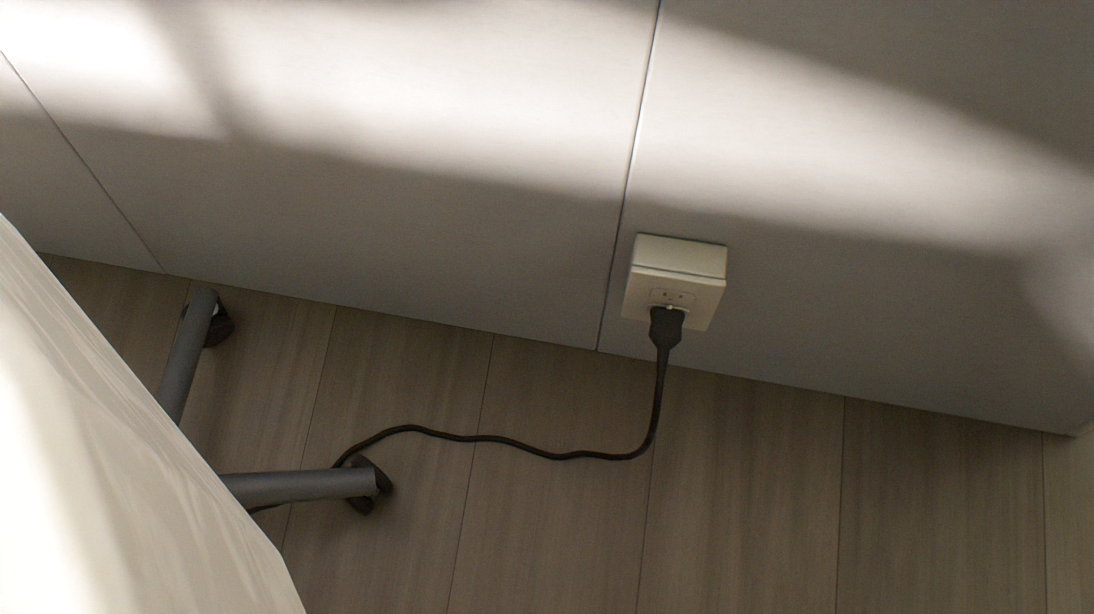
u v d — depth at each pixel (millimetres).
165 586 187
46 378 183
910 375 1141
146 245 1364
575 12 726
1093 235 817
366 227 1138
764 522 1202
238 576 260
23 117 1098
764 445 1235
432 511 1265
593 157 893
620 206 961
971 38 656
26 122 1108
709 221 944
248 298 1412
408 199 1052
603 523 1229
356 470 1205
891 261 929
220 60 899
